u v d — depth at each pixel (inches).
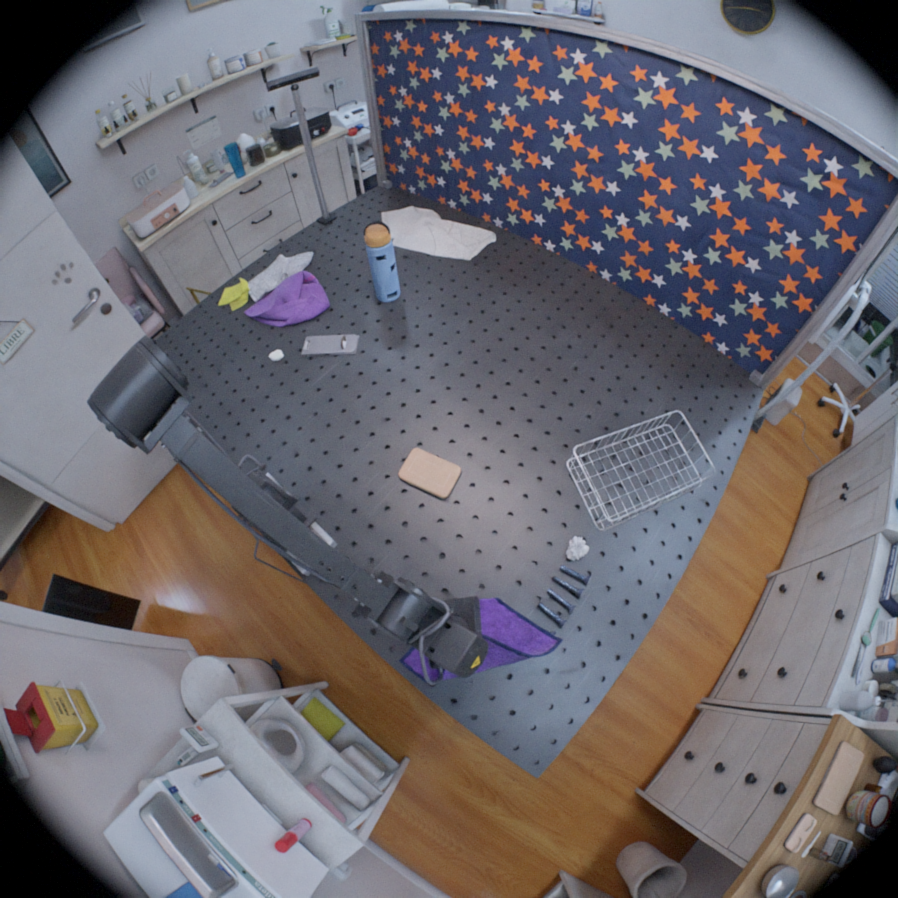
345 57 72.89
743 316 36.48
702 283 37.52
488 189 47.20
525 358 40.79
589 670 27.99
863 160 16.49
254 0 45.24
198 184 67.64
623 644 28.77
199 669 43.15
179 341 43.28
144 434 12.00
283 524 15.45
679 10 56.03
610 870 41.25
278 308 42.70
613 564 31.68
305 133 39.87
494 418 37.68
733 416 38.01
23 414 38.37
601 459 35.84
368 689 56.61
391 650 29.27
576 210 41.63
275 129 67.02
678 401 38.70
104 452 56.02
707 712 49.17
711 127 24.22
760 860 18.76
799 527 63.80
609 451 36.19
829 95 48.54
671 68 21.99
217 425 37.62
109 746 24.35
